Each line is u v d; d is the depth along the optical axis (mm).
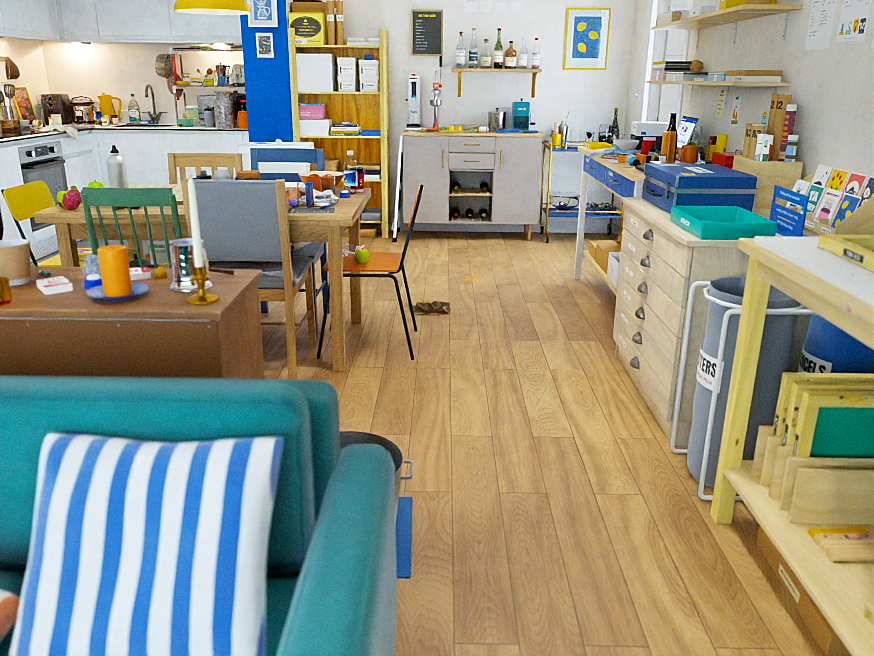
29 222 5212
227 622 1082
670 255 2712
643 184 3344
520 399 3157
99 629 1075
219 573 1088
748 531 2247
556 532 2233
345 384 3295
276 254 3121
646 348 3016
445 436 2825
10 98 5847
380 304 4460
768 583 2015
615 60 6125
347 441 2302
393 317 4221
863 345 2265
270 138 6061
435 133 5913
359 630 1020
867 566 1774
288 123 6019
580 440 2803
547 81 6187
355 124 6066
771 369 2289
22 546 1319
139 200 3034
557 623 1860
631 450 2731
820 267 1668
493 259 5593
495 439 2805
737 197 2916
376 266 3536
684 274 2553
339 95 6225
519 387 3279
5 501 1290
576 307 4435
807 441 1957
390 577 1394
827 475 1896
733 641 1806
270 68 5881
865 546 1815
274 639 1231
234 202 3019
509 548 2155
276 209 3037
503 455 2687
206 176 3170
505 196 6071
